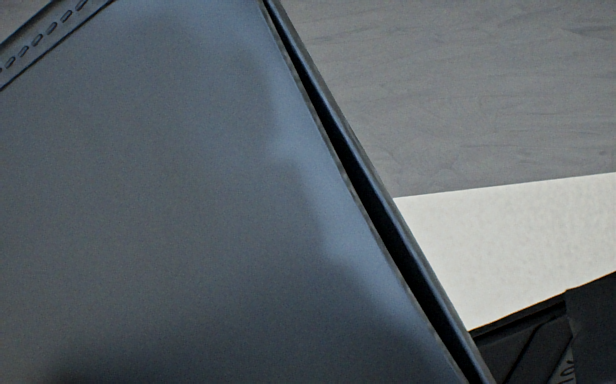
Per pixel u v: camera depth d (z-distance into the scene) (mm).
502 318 245
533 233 1304
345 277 141
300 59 140
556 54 825
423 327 137
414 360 140
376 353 142
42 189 166
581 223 1326
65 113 160
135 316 163
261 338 151
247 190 145
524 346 220
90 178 160
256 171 143
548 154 1065
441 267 1259
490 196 1301
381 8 694
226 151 145
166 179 152
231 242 149
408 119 894
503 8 730
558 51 820
